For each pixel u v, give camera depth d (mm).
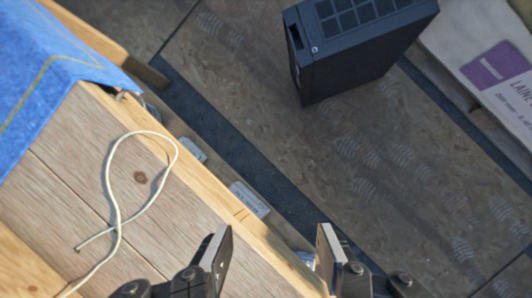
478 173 1140
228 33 1157
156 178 379
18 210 402
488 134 1108
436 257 1194
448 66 971
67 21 691
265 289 385
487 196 1147
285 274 390
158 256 392
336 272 94
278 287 383
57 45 388
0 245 378
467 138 1127
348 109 1153
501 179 1135
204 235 383
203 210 379
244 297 389
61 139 384
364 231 1207
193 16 1161
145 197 384
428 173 1156
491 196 1146
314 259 951
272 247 483
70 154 386
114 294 71
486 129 1091
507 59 763
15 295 345
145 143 377
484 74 869
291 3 1124
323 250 113
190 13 1170
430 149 1144
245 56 1163
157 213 385
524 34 676
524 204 1139
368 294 74
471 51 843
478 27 757
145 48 1194
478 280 1190
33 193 397
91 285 407
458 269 1192
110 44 835
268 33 1145
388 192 1178
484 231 1165
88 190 390
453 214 1167
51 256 407
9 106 380
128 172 382
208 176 526
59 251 405
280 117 1180
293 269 476
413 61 1105
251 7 1138
